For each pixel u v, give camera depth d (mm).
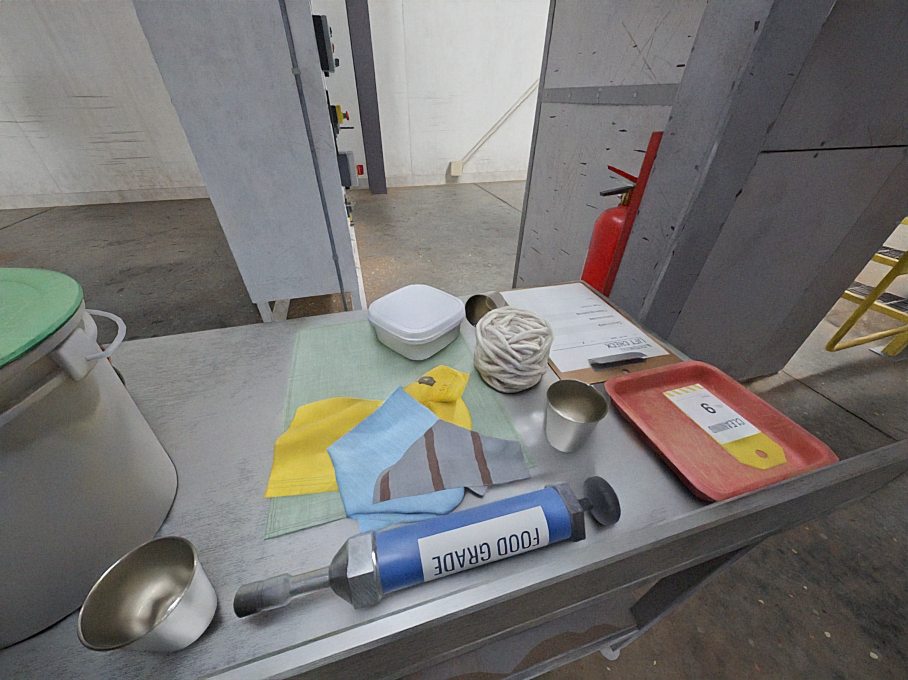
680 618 970
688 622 962
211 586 289
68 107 4085
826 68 861
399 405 454
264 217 1644
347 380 529
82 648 273
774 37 602
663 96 949
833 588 1030
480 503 371
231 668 200
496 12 4655
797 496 288
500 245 3408
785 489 290
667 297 932
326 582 284
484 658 698
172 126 4436
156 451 355
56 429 244
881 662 895
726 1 634
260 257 1746
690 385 520
